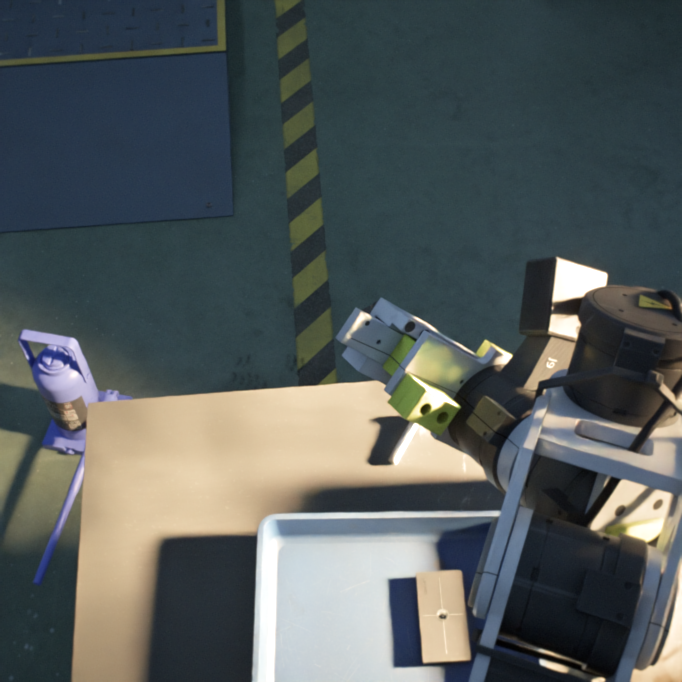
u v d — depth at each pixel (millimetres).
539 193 2343
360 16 2673
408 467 1038
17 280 2244
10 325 2182
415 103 2502
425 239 2280
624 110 2475
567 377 507
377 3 2698
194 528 1008
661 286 2200
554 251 2255
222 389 2087
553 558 463
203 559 991
